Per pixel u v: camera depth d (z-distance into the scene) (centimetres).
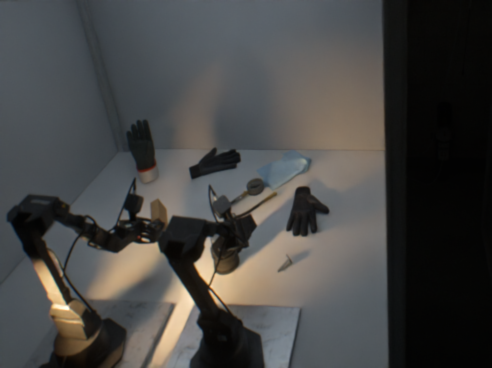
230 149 216.8
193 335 133.5
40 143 172.7
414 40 307.7
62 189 183.9
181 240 99.2
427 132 333.6
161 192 192.4
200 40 196.8
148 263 159.9
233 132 213.3
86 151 198.0
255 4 188.4
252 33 193.5
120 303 144.2
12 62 160.4
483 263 267.8
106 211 184.1
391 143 72.9
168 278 153.9
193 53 199.5
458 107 323.5
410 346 226.9
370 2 183.9
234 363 118.5
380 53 191.9
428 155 341.0
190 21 193.8
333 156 207.8
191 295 108.8
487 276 259.9
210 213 179.9
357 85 198.5
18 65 162.9
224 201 139.5
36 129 170.9
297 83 200.7
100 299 145.9
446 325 235.5
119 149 219.4
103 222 178.7
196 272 104.1
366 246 161.3
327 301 143.0
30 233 107.6
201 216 178.7
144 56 202.1
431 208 309.1
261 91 203.7
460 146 335.4
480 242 281.5
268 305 142.9
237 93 205.2
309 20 189.1
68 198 187.2
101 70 203.6
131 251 165.1
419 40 307.4
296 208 175.1
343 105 202.8
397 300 85.0
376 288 146.1
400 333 88.2
